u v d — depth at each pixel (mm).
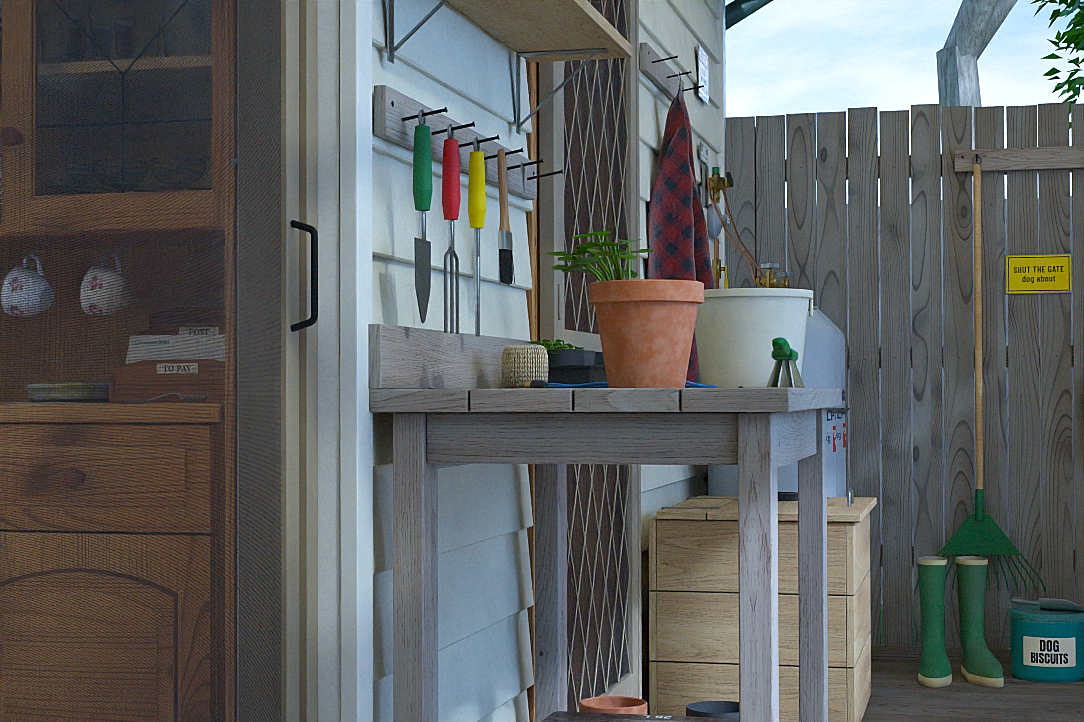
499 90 3112
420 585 2402
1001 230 5624
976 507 5566
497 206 3126
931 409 5667
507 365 2816
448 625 2781
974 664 5199
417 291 2460
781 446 2513
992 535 5560
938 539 5654
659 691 4285
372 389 2398
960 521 5638
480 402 2360
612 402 2317
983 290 5634
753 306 2961
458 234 2864
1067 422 5564
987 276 5632
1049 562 5570
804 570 3071
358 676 2352
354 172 2362
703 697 4259
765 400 2268
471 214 2751
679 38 5052
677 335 2368
